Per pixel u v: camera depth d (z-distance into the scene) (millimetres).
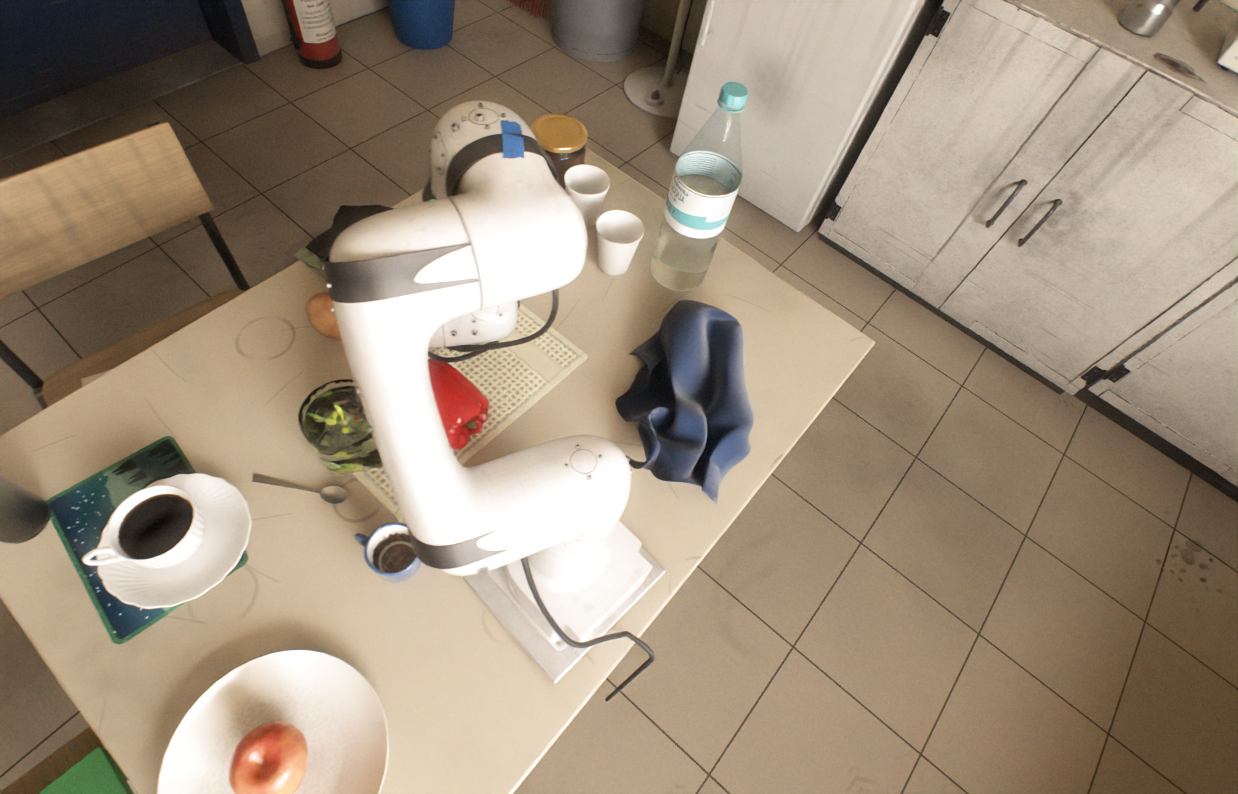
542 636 690
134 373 805
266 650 657
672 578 753
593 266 1002
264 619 672
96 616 652
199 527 662
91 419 765
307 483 758
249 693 624
